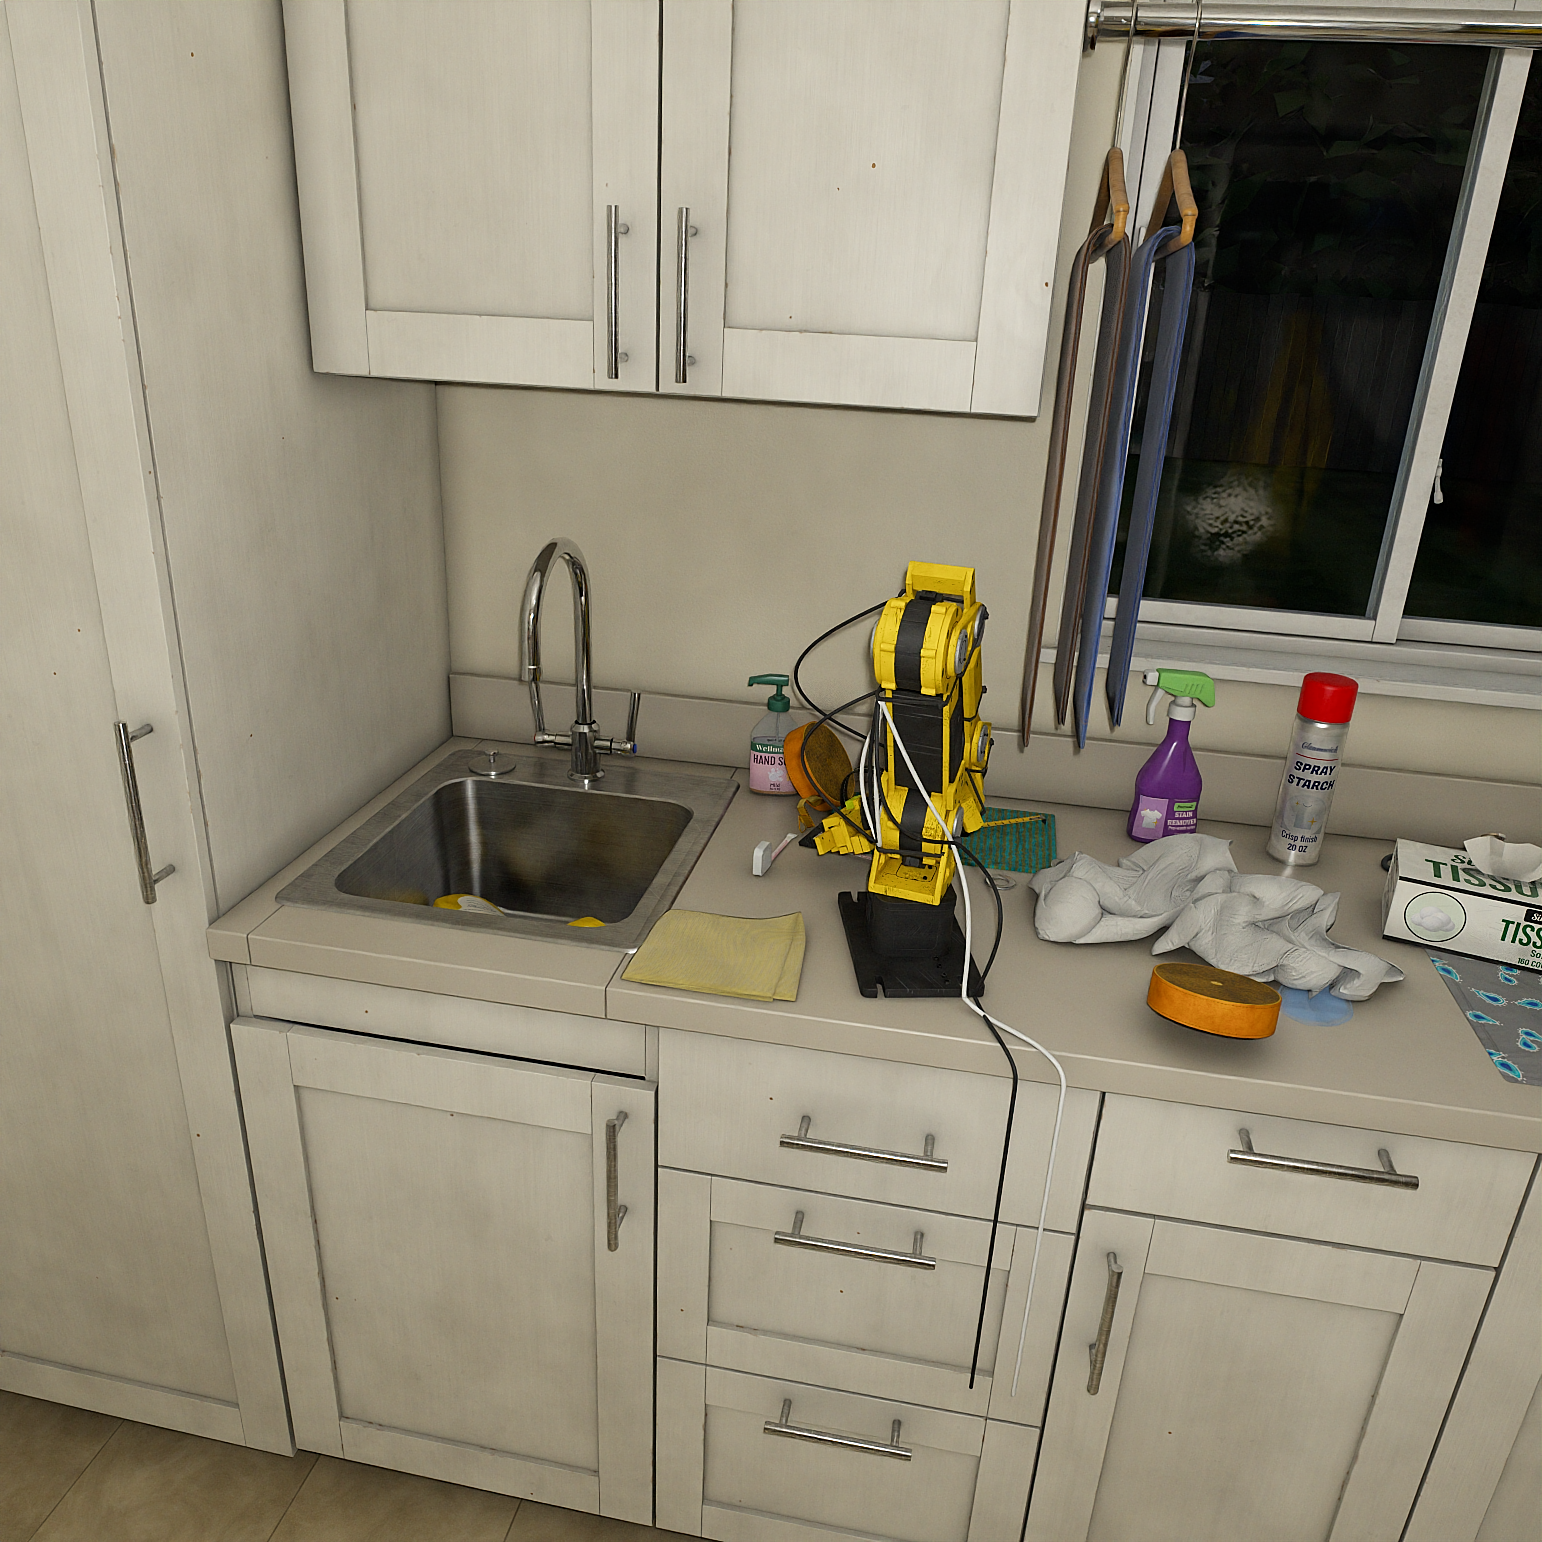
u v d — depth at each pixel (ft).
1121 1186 3.917
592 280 4.178
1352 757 5.304
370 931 4.222
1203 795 5.426
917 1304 4.290
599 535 5.584
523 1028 4.221
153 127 3.516
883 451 5.208
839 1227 4.196
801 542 5.419
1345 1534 4.278
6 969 4.535
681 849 4.929
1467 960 4.363
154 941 4.344
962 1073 3.874
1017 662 5.433
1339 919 4.625
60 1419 5.644
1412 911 4.409
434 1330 4.806
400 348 4.365
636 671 5.796
